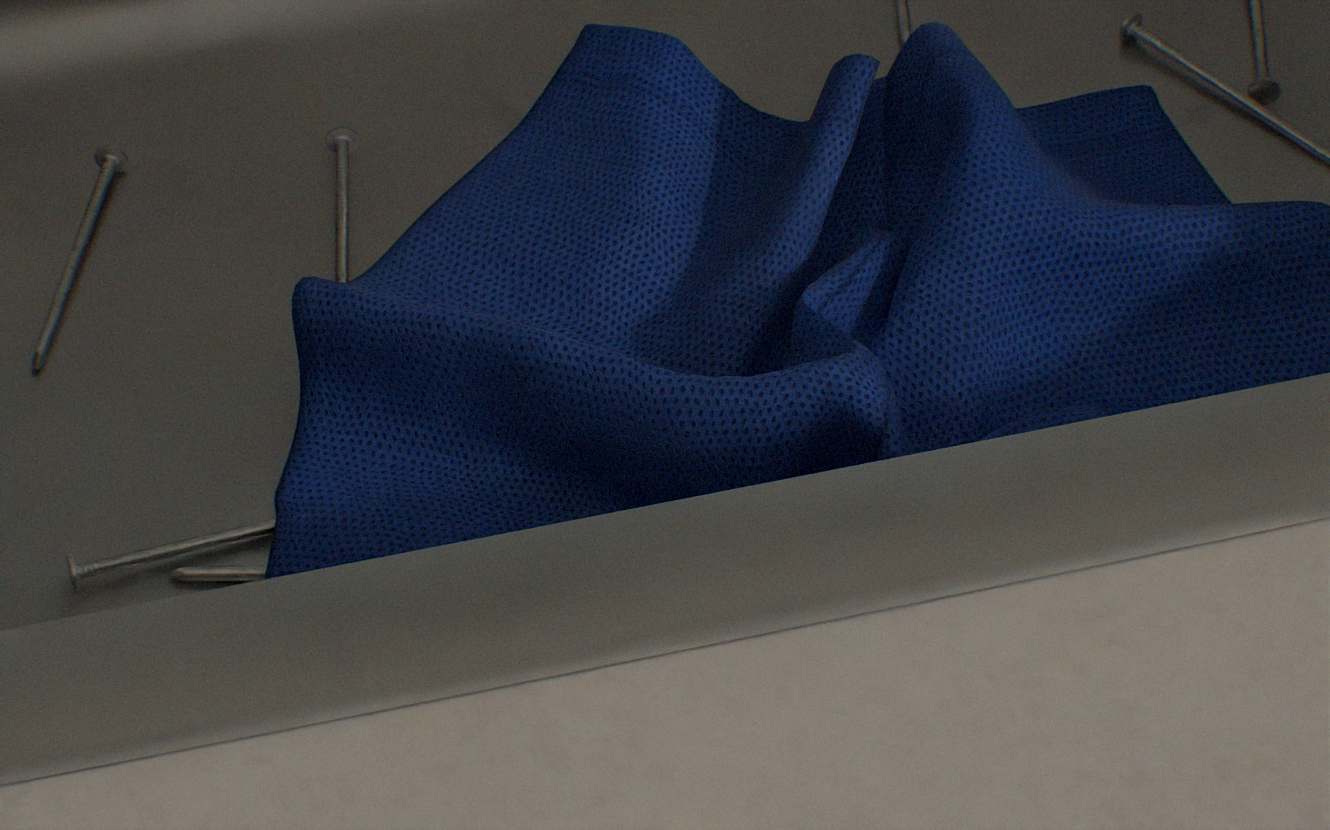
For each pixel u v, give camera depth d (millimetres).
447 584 428
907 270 665
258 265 703
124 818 405
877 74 747
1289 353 674
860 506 438
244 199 718
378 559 431
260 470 662
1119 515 436
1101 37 756
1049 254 661
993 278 658
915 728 414
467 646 421
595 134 720
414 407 659
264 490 658
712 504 438
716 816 405
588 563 431
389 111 738
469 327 645
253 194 719
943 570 430
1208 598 429
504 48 753
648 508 438
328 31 754
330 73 747
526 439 649
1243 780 408
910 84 712
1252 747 412
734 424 624
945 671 421
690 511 437
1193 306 673
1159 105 737
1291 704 417
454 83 744
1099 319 670
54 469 662
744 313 676
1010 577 431
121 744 410
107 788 408
